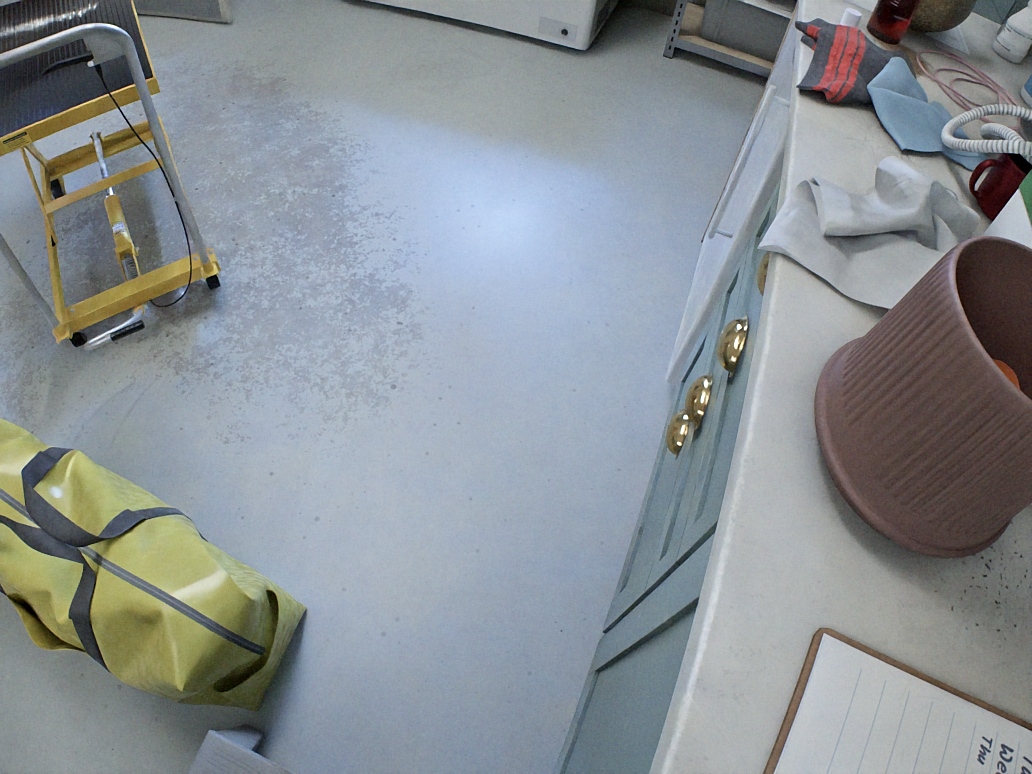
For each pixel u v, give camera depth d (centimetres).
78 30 81.8
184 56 225.0
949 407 34.4
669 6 263.7
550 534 137.0
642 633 77.9
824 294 56.9
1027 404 30.3
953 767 34.7
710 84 237.9
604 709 84.9
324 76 219.7
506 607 128.0
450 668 120.5
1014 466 33.0
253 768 86.8
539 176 197.3
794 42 111.1
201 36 233.7
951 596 42.0
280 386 150.5
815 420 46.3
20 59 79.3
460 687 118.7
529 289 172.4
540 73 229.8
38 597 92.7
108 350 151.4
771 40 227.6
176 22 240.3
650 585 85.4
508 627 125.8
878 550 43.8
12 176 184.3
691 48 238.5
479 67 228.8
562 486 143.2
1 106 106.6
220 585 93.8
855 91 74.8
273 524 132.6
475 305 168.0
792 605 41.2
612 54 242.5
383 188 189.0
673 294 176.0
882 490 40.9
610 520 139.8
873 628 40.6
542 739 114.6
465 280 172.3
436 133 205.1
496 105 216.1
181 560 95.2
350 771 108.2
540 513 139.4
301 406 148.2
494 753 112.5
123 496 106.4
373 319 163.0
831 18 91.7
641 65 240.0
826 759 35.2
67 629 91.8
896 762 35.0
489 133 207.1
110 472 112.4
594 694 97.6
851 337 54.4
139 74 99.0
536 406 153.5
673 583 72.4
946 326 34.2
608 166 203.0
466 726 114.8
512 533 136.5
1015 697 37.8
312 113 207.1
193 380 149.2
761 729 36.7
